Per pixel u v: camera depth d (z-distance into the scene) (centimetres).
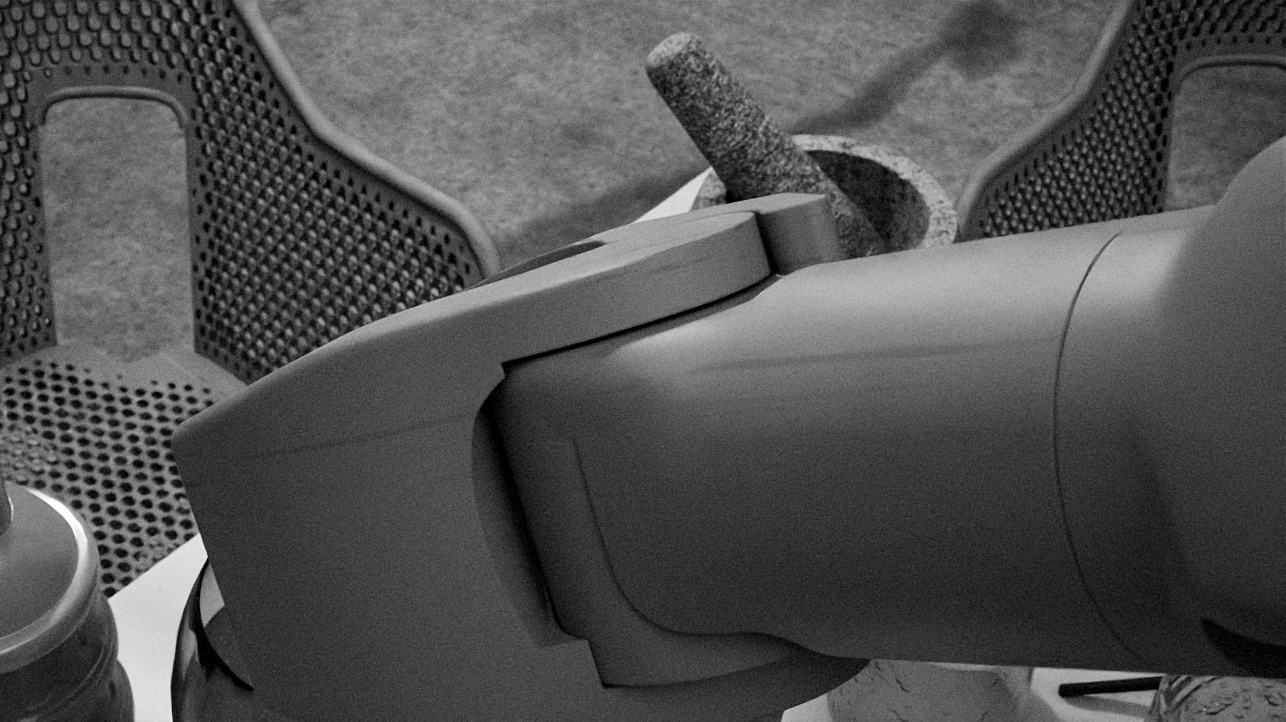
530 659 31.6
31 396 129.3
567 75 245.9
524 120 237.2
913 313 25.8
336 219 121.2
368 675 33.0
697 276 30.3
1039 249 25.2
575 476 30.1
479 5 259.0
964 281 25.6
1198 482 21.0
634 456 29.0
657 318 30.1
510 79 244.5
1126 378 22.4
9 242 213.5
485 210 222.1
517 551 32.4
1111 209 135.1
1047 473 23.2
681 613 29.4
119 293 207.2
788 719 73.8
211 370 131.2
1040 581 23.8
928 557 25.0
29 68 124.3
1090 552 23.0
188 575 78.1
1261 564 20.1
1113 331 22.8
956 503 24.4
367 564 32.2
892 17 261.8
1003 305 24.6
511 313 30.2
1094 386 22.8
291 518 32.9
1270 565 20.0
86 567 57.2
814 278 28.6
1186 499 21.2
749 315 28.6
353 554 32.3
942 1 266.1
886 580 25.9
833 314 27.1
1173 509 21.6
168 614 76.4
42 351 131.9
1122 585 22.9
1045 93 248.4
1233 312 21.1
